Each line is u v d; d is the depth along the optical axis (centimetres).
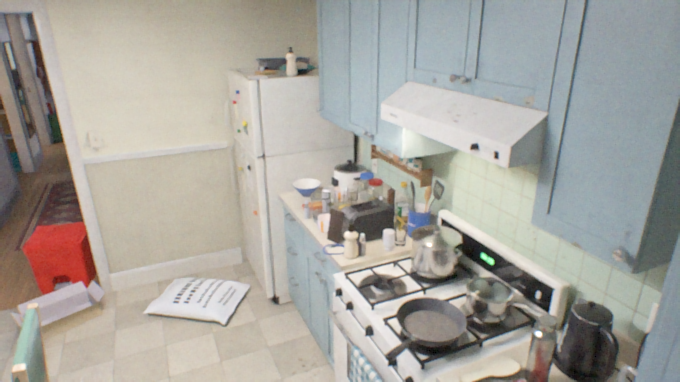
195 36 314.9
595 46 111.1
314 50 354.8
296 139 291.0
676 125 97.8
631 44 103.0
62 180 589.1
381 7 200.4
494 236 202.3
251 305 332.0
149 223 345.5
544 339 133.1
